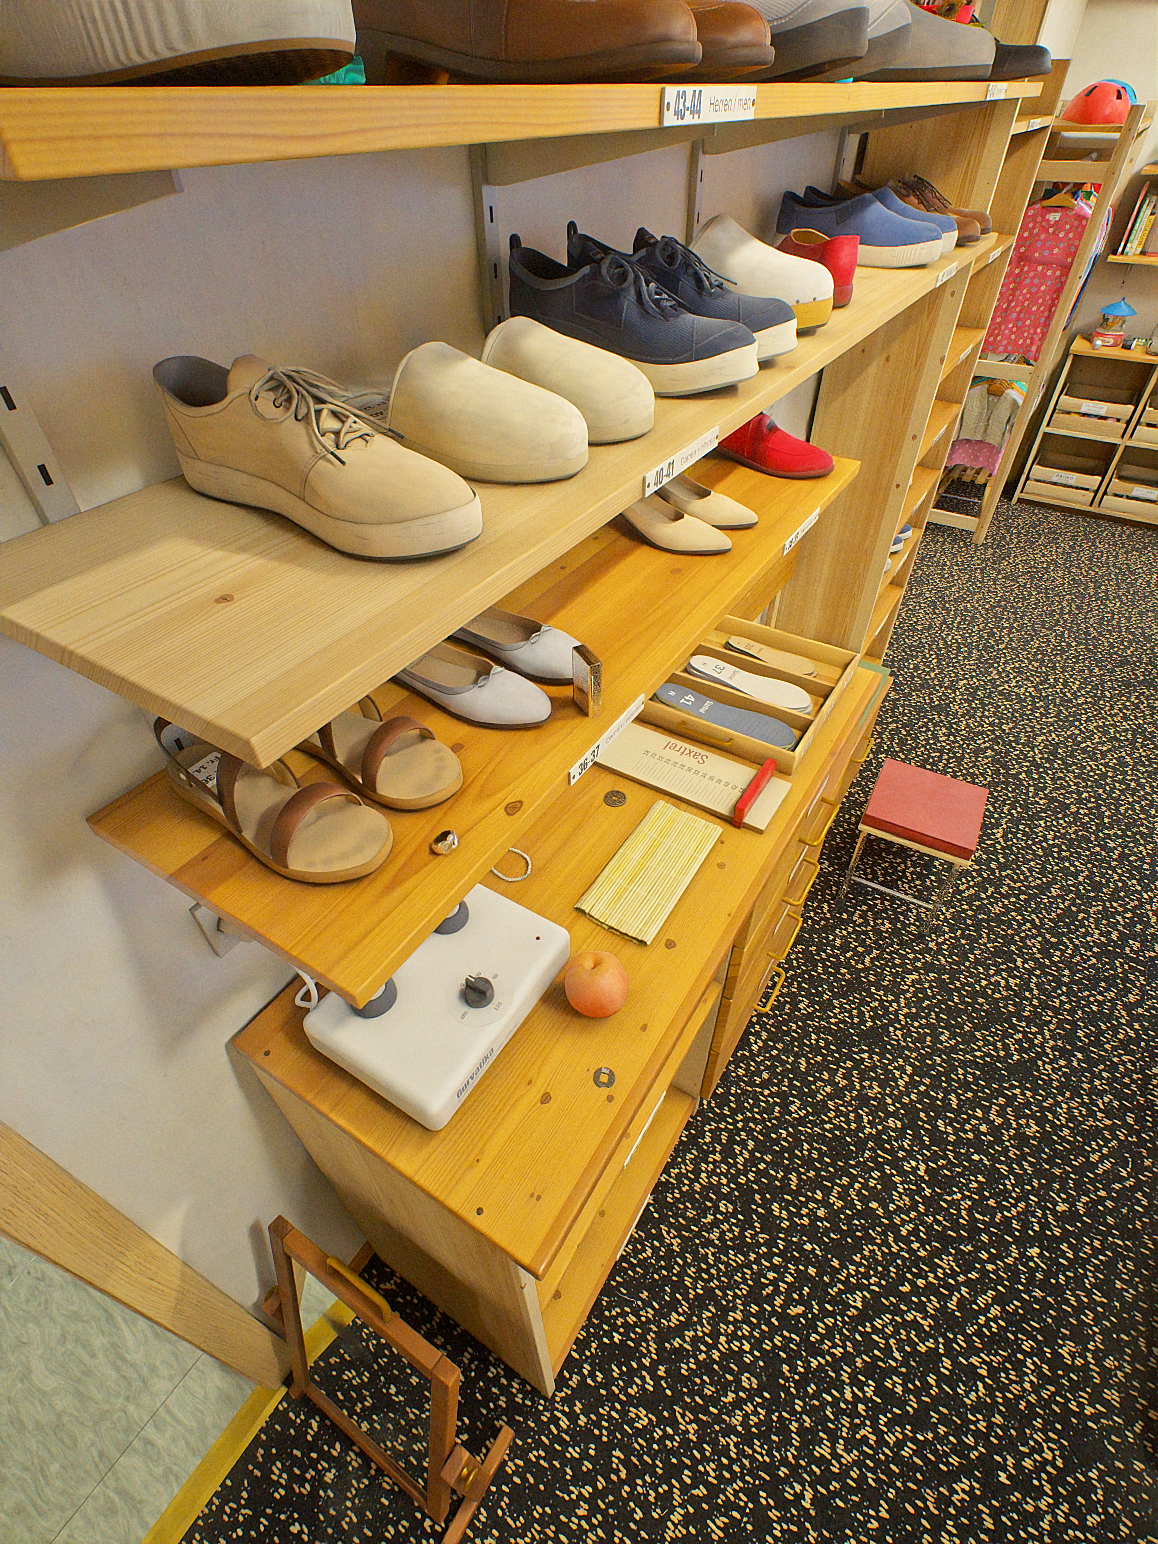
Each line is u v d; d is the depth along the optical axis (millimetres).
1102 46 3289
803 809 1172
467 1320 1308
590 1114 826
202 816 639
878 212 1236
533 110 365
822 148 1460
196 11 259
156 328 564
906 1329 1413
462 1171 783
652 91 437
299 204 622
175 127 241
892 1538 1211
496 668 748
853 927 2087
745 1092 1747
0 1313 1439
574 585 931
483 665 771
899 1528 1219
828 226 1272
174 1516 1231
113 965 736
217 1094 937
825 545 2155
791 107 589
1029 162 1889
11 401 492
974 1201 1575
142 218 530
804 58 624
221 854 607
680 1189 1594
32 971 665
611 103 411
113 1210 840
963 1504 1239
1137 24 3202
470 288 816
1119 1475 1264
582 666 709
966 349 1974
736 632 1523
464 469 585
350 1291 976
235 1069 950
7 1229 727
